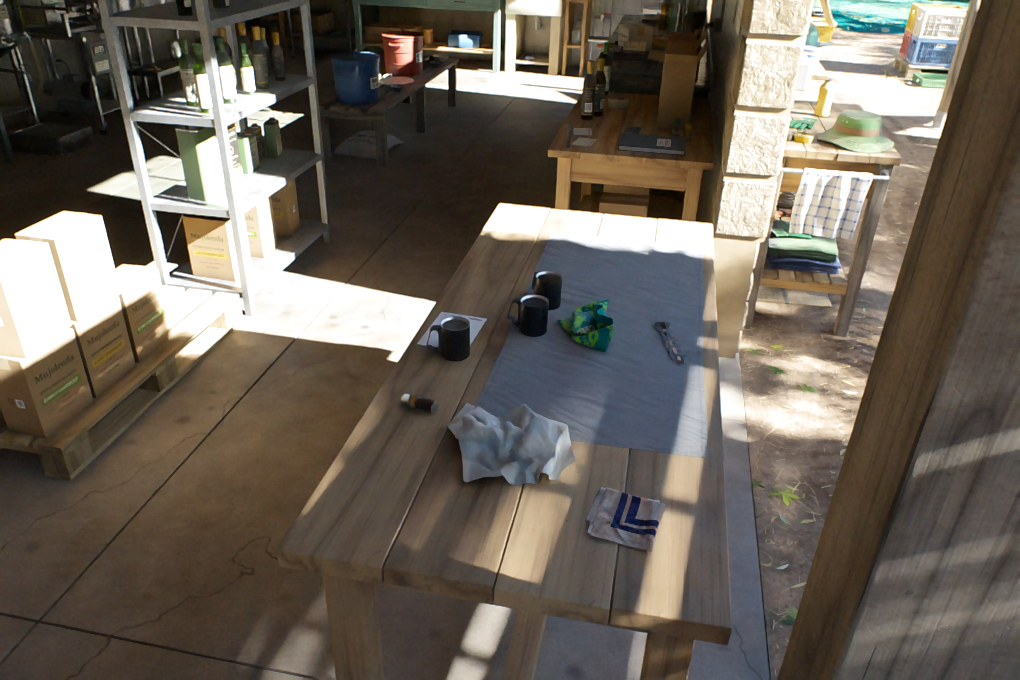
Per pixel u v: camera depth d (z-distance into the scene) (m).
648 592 1.251
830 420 3.073
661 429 1.633
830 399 3.203
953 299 0.654
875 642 0.826
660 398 1.734
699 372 1.833
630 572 1.287
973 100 0.664
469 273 2.279
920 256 0.747
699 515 1.410
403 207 5.014
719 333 3.421
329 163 5.777
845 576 0.859
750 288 3.307
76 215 2.740
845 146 3.285
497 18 8.537
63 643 2.085
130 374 2.981
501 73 8.814
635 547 1.332
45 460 2.630
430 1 8.604
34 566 2.316
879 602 0.799
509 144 6.331
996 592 0.763
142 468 2.716
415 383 1.763
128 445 2.825
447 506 1.414
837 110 3.921
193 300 3.524
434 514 1.395
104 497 2.583
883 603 0.798
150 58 7.297
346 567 1.297
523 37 9.187
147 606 2.198
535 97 7.816
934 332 0.687
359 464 1.510
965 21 6.683
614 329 2.004
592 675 2.040
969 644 0.801
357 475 1.482
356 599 1.438
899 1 16.331
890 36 12.025
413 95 7.760
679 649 1.330
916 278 0.750
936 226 0.714
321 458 2.788
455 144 6.293
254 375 3.250
